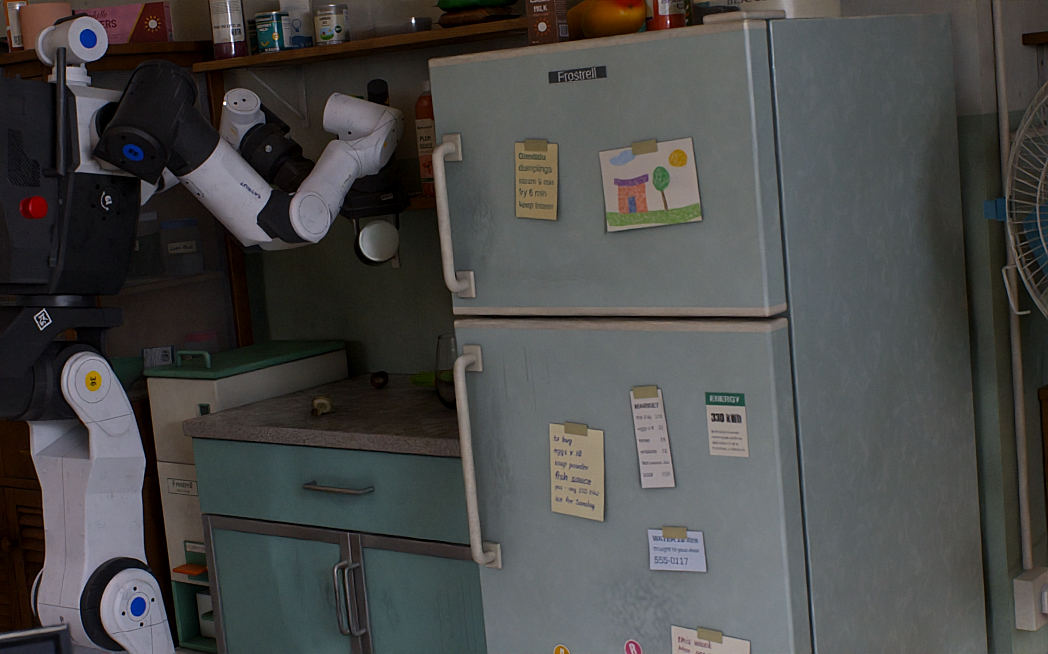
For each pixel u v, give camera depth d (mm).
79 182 2398
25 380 2401
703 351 2211
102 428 2488
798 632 2208
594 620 2405
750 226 2134
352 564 2901
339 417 3004
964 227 2636
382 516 2854
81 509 2505
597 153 2267
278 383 3326
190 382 3246
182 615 3397
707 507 2247
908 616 2458
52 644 1268
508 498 2471
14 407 2410
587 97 2262
